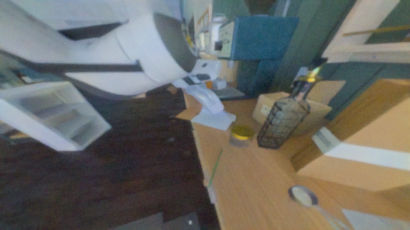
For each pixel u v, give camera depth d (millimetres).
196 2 1936
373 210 188
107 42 123
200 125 426
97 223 750
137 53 122
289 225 174
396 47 222
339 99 393
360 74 337
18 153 1324
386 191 213
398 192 211
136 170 1091
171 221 742
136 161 1184
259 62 505
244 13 775
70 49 129
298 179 237
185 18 3312
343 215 183
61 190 942
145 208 817
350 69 355
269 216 184
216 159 287
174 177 1019
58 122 1360
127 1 135
